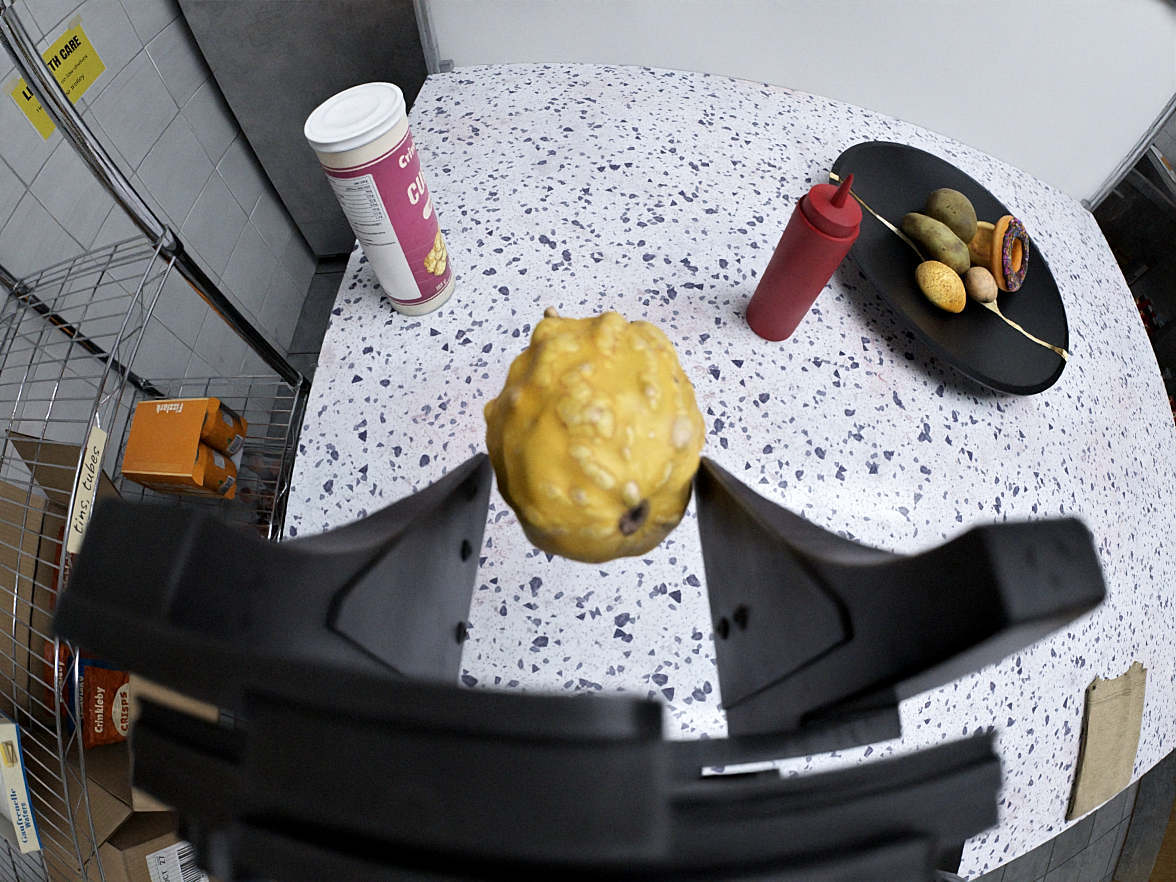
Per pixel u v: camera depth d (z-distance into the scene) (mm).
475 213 542
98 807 324
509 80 636
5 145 289
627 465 120
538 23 581
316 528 429
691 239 533
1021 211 605
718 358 486
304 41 691
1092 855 802
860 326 504
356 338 490
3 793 188
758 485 447
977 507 441
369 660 73
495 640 404
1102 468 457
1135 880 558
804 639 72
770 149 593
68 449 380
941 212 492
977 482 450
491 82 635
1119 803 863
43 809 256
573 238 530
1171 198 713
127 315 370
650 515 131
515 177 561
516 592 417
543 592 417
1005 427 471
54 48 286
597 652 402
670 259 523
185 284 890
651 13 556
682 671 398
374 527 87
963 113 589
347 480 444
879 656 52
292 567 53
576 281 511
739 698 103
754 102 631
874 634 54
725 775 61
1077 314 539
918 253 535
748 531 101
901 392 480
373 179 321
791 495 445
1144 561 413
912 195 552
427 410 466
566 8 555
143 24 466
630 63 650
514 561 425
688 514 439
